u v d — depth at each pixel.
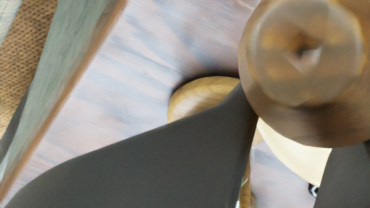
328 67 0.069
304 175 0.222
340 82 0.068
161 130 0.085
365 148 0.111
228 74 0.328
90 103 0.354
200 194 0.074
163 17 0.304
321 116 0.075
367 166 0.107
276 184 0.396
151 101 0.349
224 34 0.308
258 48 0.071
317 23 0.069
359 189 0.106
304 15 0.069
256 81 0.071
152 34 0.312
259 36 0.071
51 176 0.066
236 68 0.324
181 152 0.082
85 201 0.064
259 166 0.384
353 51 0.068
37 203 0.061
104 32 0.316
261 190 0.402
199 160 0.082
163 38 0.313
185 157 0.081
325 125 0.079
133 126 0.366
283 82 0.070
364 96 0.075
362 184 0.106
